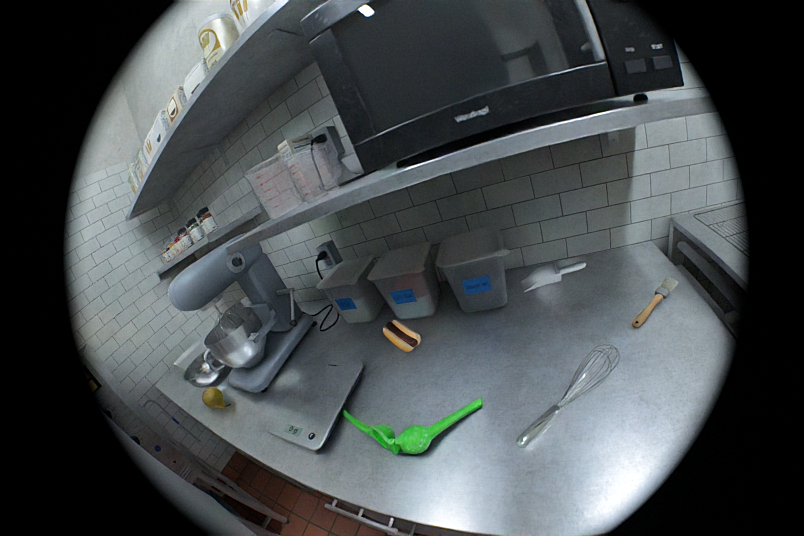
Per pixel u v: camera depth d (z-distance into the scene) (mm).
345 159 636
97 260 871
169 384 973
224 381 857
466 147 345
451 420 439
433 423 471
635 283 541
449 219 833
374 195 402
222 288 727
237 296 1499
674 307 420
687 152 480
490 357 569
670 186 545
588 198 660
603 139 569
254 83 628
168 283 1262
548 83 258
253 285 860
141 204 971
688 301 407
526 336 577
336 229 987
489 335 632
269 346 901
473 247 692
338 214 943
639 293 509
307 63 675
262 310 890
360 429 486
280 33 443
